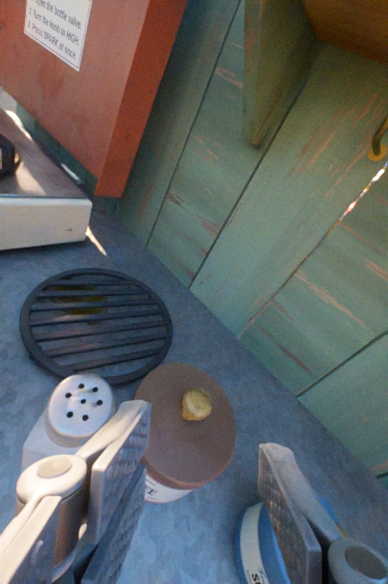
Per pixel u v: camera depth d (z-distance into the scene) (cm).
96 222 48.2
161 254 47.6
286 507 7.3
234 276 38.8
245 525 20.8
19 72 49.8
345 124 26.1
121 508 8.3
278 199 32.0
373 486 31.3
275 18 20.3
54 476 5.7
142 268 43.8
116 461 7.1
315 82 26.9
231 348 38.6
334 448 33.1
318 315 32.4
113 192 37.7
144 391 20.4
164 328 35.7
